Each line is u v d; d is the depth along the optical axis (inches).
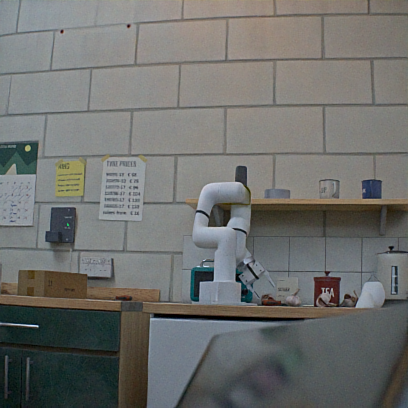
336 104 116.75
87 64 127.60
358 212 113.15
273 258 114.51
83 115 126.14
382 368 16.58
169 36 125.06
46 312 98.74
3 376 98.64
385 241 111.08
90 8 129.51
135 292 118.16
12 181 126.78
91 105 126.09
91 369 96.03
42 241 123.92
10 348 99.12
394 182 112.59
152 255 119.25
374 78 115.97
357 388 17.19
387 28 116.86
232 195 101.29
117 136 124.06
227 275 96.67
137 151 122.74
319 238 113.42
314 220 114.45
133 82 125.06
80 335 97.13
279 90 119.10
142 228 120.35
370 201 105.20
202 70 122.64
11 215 125.75
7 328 99.65
